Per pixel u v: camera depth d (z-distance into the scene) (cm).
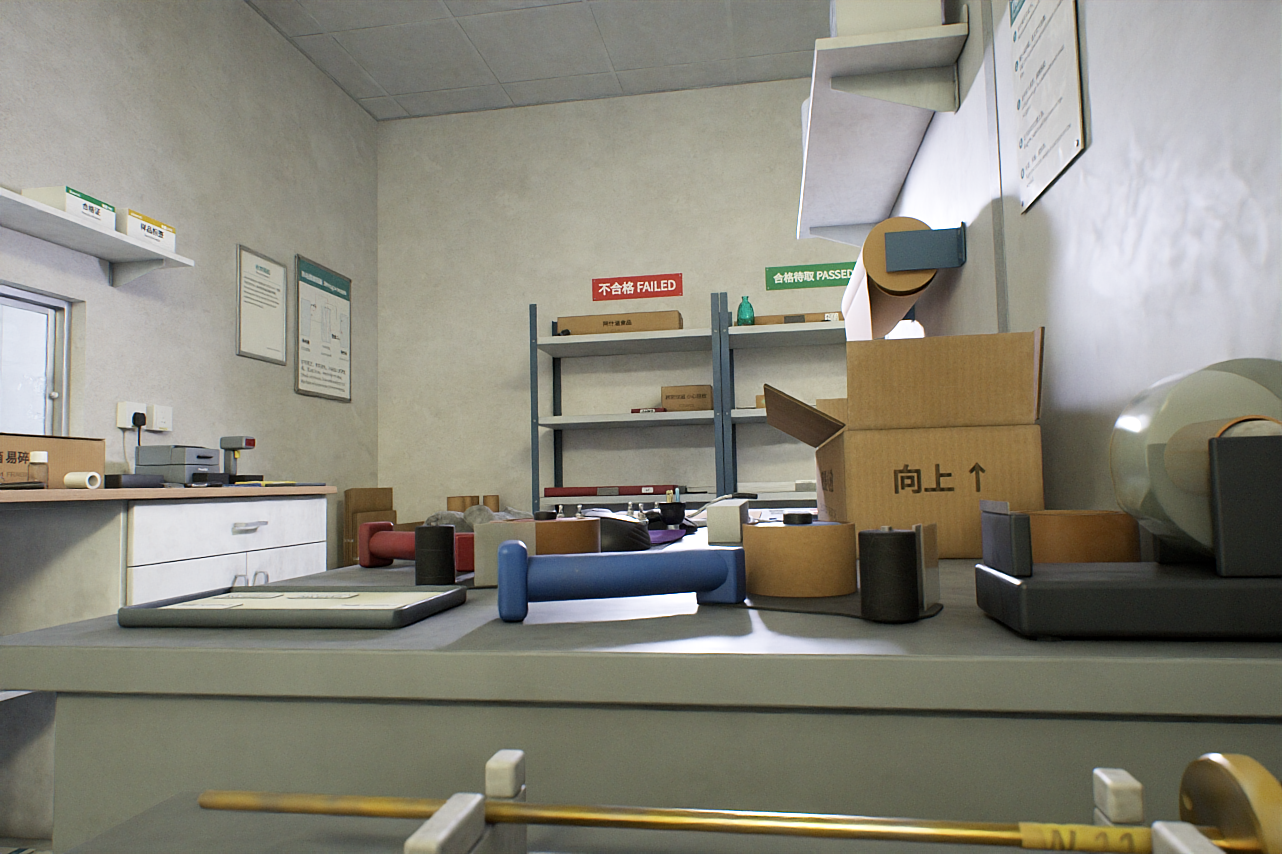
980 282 127.7
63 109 248.1
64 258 246.6
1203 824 22.0
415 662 40.9
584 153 429.6
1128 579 39.0
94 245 245.8
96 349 257.2
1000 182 114.7
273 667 42.1
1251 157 55.8
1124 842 21.3
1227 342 59.5
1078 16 85.0
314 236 383.8
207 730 43.6
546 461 422.7
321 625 47.7
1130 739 36.2
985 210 123.4
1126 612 38.4
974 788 37.1
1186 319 65.2
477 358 432.4
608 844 29.5
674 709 39.6
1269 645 37.3
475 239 436.7
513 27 362.1
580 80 410.9
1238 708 34.7
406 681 40.9
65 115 248.7
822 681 37.6
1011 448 79.2
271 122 353.2
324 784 42.3
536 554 71.4
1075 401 89.5
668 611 51.4
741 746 39.0
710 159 418.2
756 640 41.3
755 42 379.2
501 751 27.3
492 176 437.4
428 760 41.5
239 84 332.4
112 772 44.4
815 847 28.8
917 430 80.8
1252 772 20.6
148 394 278.1
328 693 41.5
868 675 37.2
